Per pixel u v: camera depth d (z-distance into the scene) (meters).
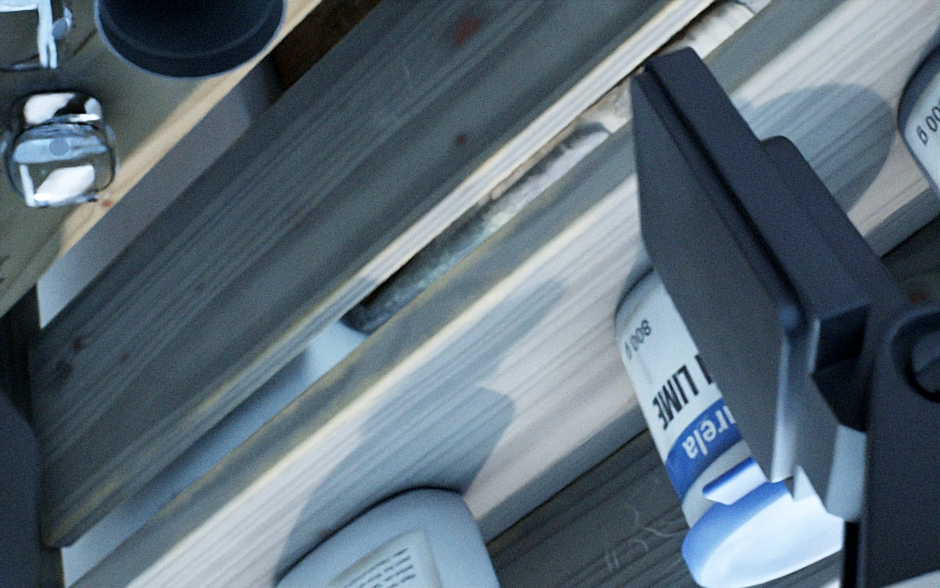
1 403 0.111
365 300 0.816
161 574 0.418
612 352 0.430
